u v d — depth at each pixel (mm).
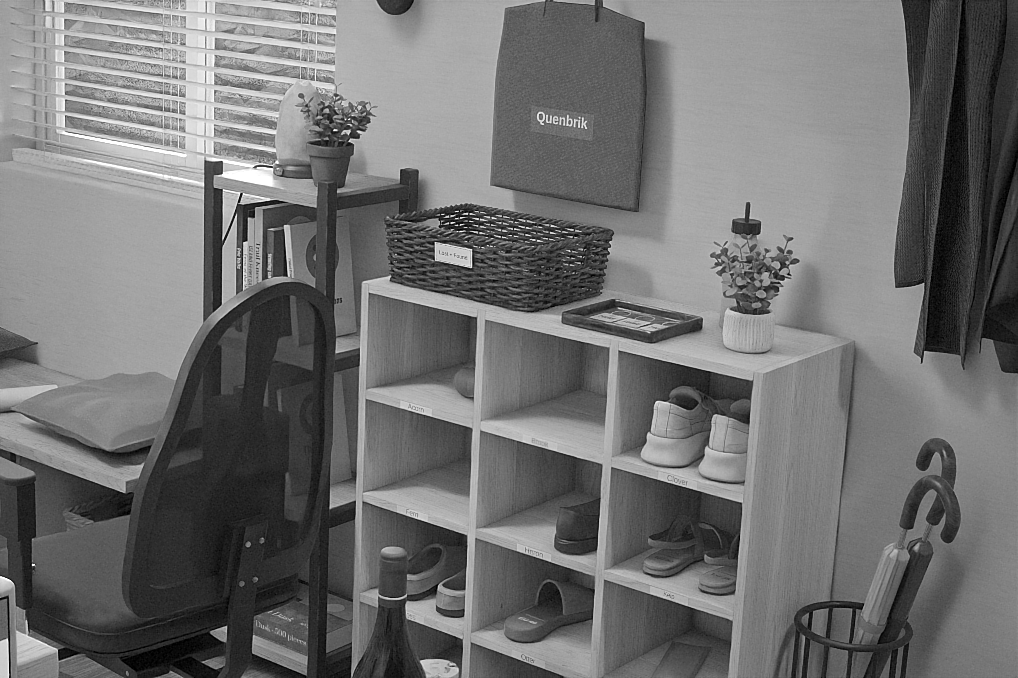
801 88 3271
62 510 4346
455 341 3786
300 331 3094
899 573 3047
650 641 3474
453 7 3733
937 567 3261
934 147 3005
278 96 4171
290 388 3134
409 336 3663
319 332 3139
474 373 3543
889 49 3153
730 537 3437
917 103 3051
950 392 3189
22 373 4678
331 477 4002
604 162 3491
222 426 3052
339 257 3897
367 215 3976
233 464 3106
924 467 3085
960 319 3141
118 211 4489
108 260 4544
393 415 3670
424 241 3461
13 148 4801
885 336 3249
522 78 3578
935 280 3154
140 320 4506
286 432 3174
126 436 3994
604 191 3505
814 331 3337
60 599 3204
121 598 3225
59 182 4613
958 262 3120
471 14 3707
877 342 3261
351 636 4005
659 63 3448
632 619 3404
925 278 3071
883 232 3218
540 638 3505
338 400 4014
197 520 3105
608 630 3343
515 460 3530
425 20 3784
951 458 2999
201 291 4349
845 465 3343
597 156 3498
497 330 3404
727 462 3121
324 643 3880
